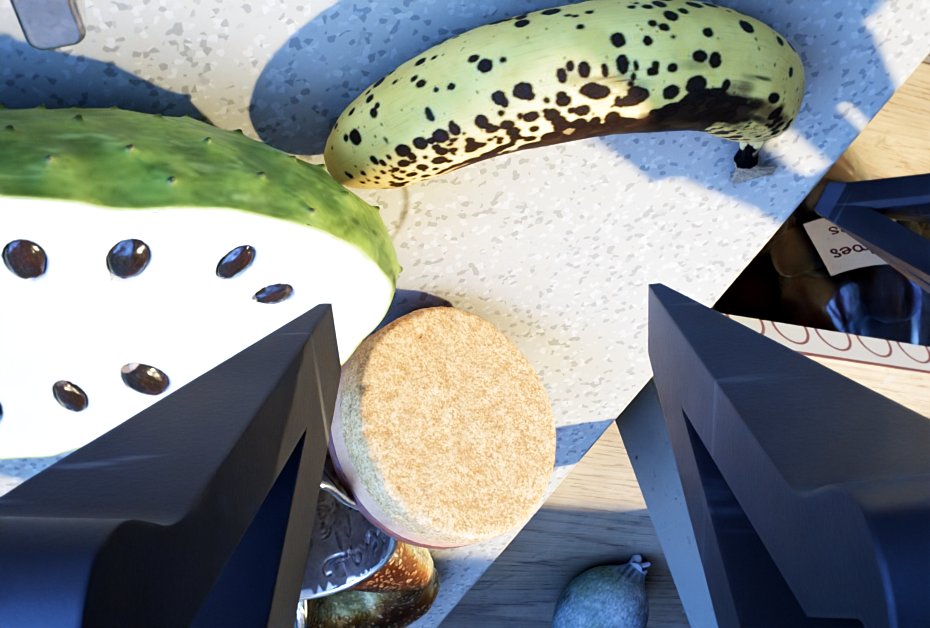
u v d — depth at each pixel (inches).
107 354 13.23
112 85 13.59
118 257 12.14
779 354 5.14
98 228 11.85
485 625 30.19
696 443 5.50
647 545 28.86
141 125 12.45
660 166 16.43
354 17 13.60
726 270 18.42
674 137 16.08
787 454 4.30
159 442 4.75
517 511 16.64
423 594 22.40
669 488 20.63
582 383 19.82
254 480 4.94
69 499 4.35
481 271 17.24
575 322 18.58
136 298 12.69
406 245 16.52
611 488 26.51
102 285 12.44
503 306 17.93
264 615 5.14
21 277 12.06
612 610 27.76
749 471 4.57
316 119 14.57
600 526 27.68
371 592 22.30
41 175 11.52
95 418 13.99
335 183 13.16
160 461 4.60
